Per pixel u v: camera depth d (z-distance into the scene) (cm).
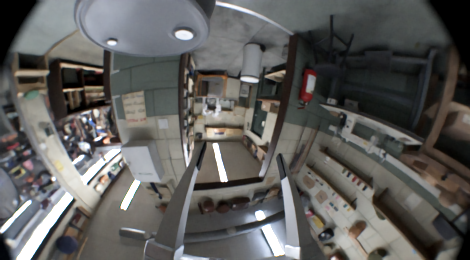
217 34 74.1
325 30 26.5
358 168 66.4
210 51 122.0
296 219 6.0
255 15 38.6
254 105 340.9
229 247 110.8
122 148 52.4
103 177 105.8
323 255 75.3
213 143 438.8
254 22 48.6
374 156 45.9
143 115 59.4
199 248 102.1
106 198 103.4
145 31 10.3
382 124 23.2
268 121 269.7
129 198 128.6
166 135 75.3
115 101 42.5
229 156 356.2
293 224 6.1
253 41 84.6
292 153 136.1
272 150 121.4
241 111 416.5
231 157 351.7
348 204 66.5
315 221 113.3
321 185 116.4
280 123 103.9
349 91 65.2
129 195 137.1
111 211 89.7
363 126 57.8
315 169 137.2
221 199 144.3
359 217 50.4
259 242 119.7
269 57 122.0
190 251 94.6
